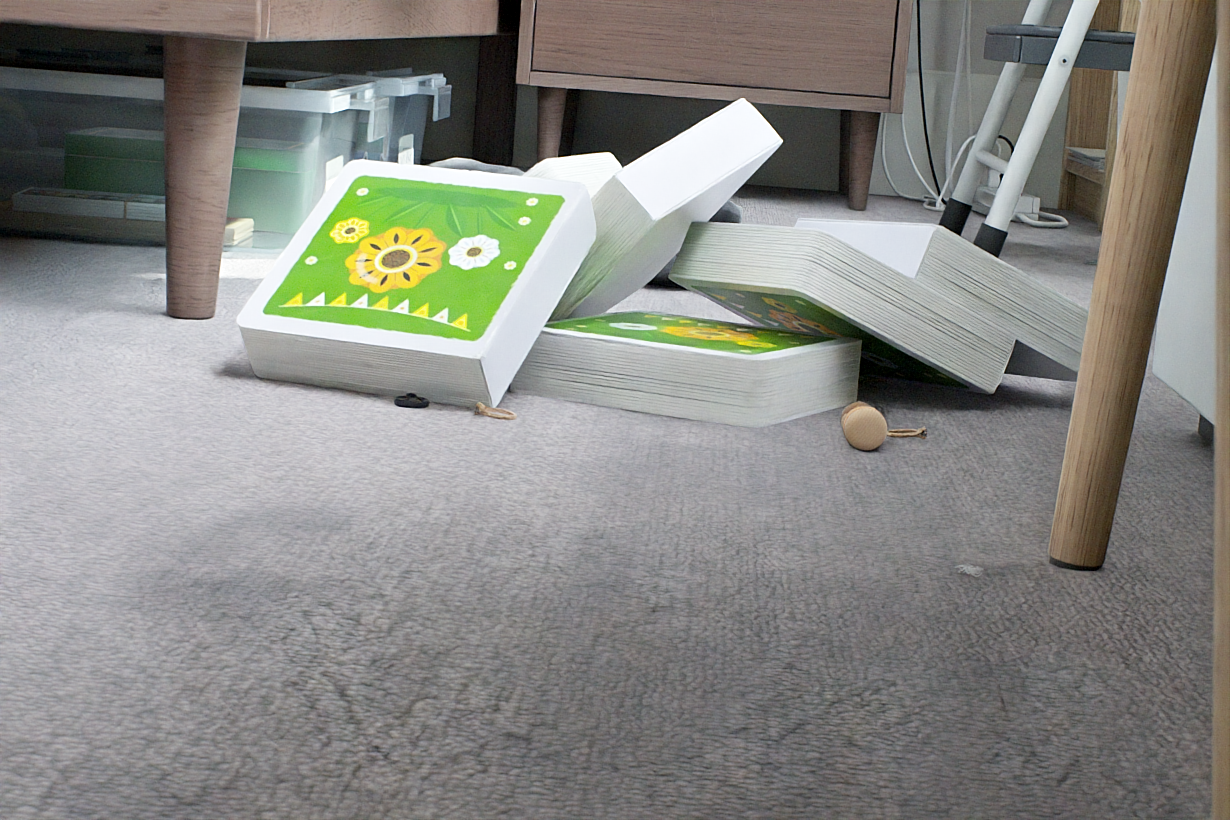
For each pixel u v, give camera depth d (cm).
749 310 167.0
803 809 75.9
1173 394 177.3
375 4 221.2
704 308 208.8
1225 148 46.8
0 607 92.7
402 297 149.8
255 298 152.1
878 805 76.8
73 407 137.1
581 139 381.7
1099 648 99.4
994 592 108.2
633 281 171.6
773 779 78.7
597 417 147.5
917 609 103.8
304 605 96.5
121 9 168.1
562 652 92.4
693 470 132.3
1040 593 108.7
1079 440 112.9
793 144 380.4
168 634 90.7
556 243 152.0
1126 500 133.3
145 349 160.9
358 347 147.8
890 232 162.7
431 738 80.3
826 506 125.1
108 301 183.6
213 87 173.8
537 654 91.8
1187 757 84.8
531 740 80.9
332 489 119.7
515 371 149.1
